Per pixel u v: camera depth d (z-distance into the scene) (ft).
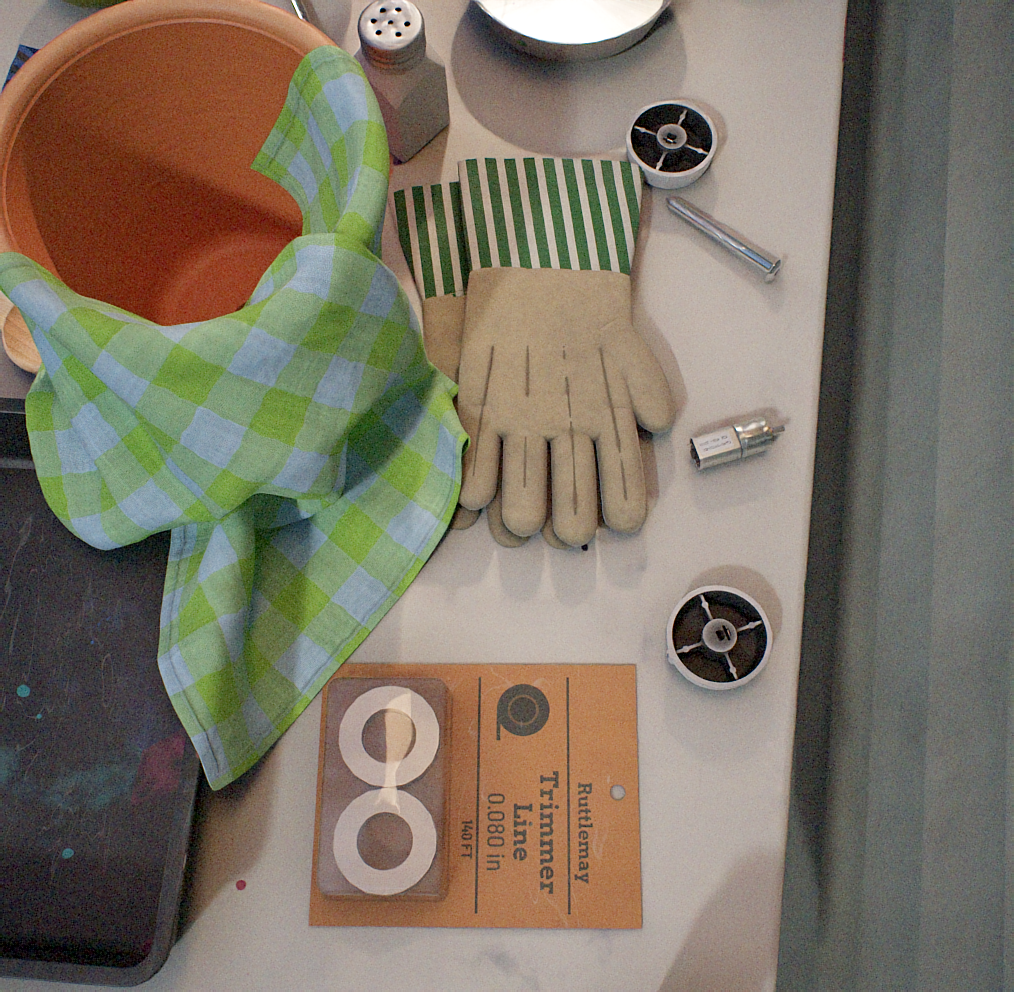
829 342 3.551
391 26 2.460
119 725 2.310
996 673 1.871
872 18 3.693
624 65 2.807
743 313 2.595
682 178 2.637
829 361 3.518
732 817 2.255
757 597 2.391
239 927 2.202
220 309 2.554
